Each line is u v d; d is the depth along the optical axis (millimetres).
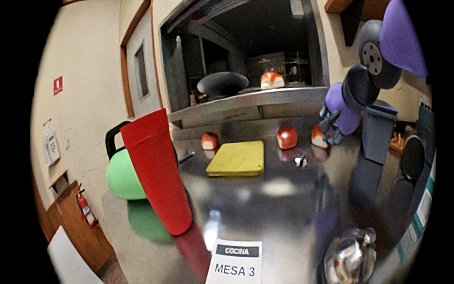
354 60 266
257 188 267
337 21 245
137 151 127
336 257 70
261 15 3103
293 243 141
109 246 665
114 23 649
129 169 214
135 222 212
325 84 369
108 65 760
